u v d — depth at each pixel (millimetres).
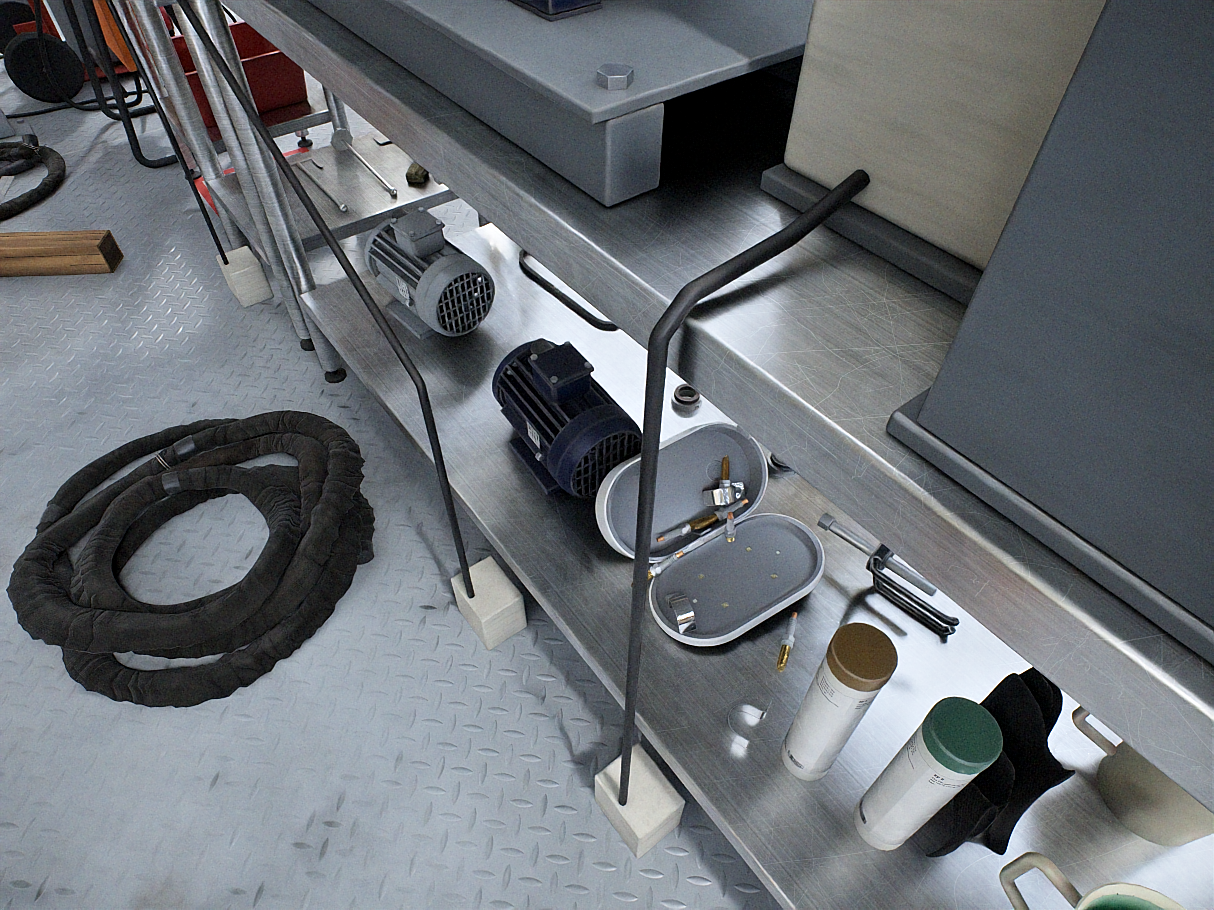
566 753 1009
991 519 278
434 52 503
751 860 731
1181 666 239
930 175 358
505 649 1111
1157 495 229
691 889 902
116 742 1016
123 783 981
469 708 1050
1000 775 696
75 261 1711
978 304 248
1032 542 271
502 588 1077
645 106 395
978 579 281
